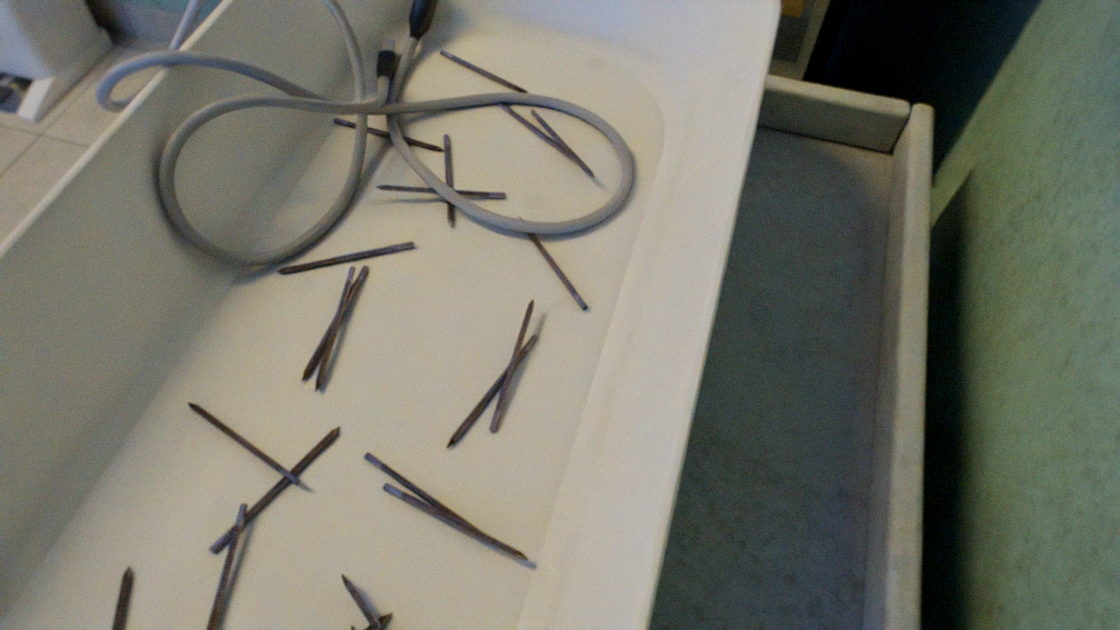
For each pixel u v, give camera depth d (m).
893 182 0.482
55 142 1.789
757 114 0.327
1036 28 0.469
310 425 0.316
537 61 0.448
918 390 0.369
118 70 0.337
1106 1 0.386
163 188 0.330
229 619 0.274
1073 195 0.367
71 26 1.841
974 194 0.500
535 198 0.388
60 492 0.295
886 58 0.921
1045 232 0.385
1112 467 0.284
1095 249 0.334
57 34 1.810
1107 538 0.277
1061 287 0.355
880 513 0.349
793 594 0.349
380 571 0.283
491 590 0.280
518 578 0.283
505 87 0.435
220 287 0.353
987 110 0.517
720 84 0.393
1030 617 0.314
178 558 0.285
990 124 0.505
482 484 0.303
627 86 0.437
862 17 1.208
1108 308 0.313
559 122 0.420
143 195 0.326
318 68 0.414
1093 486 0.293
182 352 0.334
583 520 0.284
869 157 0.506
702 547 0.360
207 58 0.337
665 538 0.224
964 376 0.440
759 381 0.410
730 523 0.367
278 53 0.390
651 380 0.287
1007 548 0.345
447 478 0.304
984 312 0.435
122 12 1.953
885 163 0.503
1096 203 0.344
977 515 0.382
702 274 0.289
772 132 0.518
